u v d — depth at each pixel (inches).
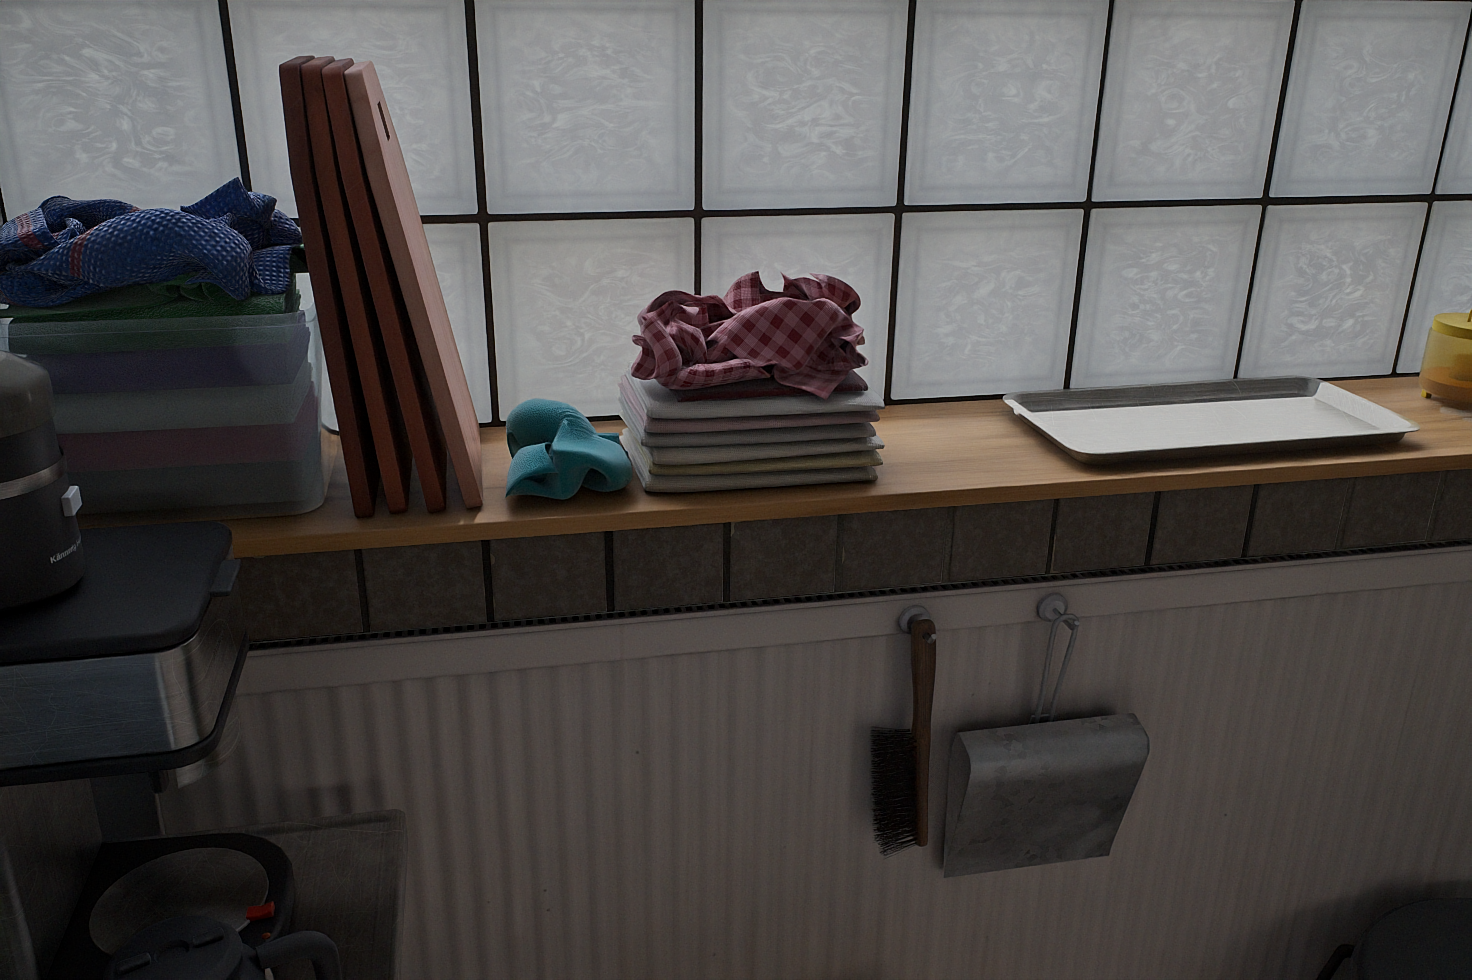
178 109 51.23
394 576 49.03
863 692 57.03
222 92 51.34
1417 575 60.97
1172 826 64.13
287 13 50.76
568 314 57.74
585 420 52.14
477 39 52.67
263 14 50.60
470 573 49.65
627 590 51.39
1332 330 66.71
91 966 40.64
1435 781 66.96
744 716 56.01
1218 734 62.28
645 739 55.46
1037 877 63.32
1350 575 60.09
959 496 52.47
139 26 49.83
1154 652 59.67
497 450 55.97
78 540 37.79
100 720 35.92
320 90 44.02
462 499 50.59
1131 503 54.99
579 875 57.46
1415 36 61.40
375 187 44.20
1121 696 60.27
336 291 46.19
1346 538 58.21
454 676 52.39
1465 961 62.17
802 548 52.37
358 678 51.20
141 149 51.50
